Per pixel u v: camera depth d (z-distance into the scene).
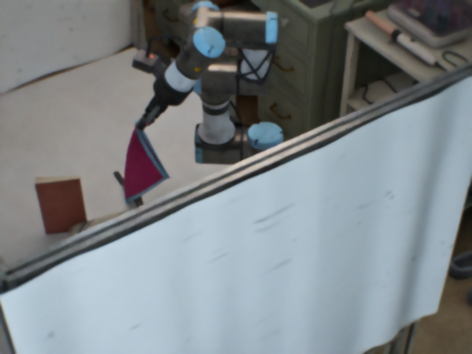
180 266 1.259
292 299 1.513
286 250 1.406
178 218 1.192
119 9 2.631
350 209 1.453
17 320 1.107
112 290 1.197
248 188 1.246
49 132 2.401
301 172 1.298
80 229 2.043
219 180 1.244
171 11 3.795
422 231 1.666
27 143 2.363
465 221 3.156
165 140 2.376
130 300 1.234
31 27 2.485
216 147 2.026
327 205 1.394
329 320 1.642
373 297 1.710
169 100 1.706
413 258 1.703
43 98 2.524
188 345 1.395
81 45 2.621
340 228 1.467
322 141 1.308
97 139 2.378
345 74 2.947
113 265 1.165
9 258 2.030
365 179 1.429
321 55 2.943
